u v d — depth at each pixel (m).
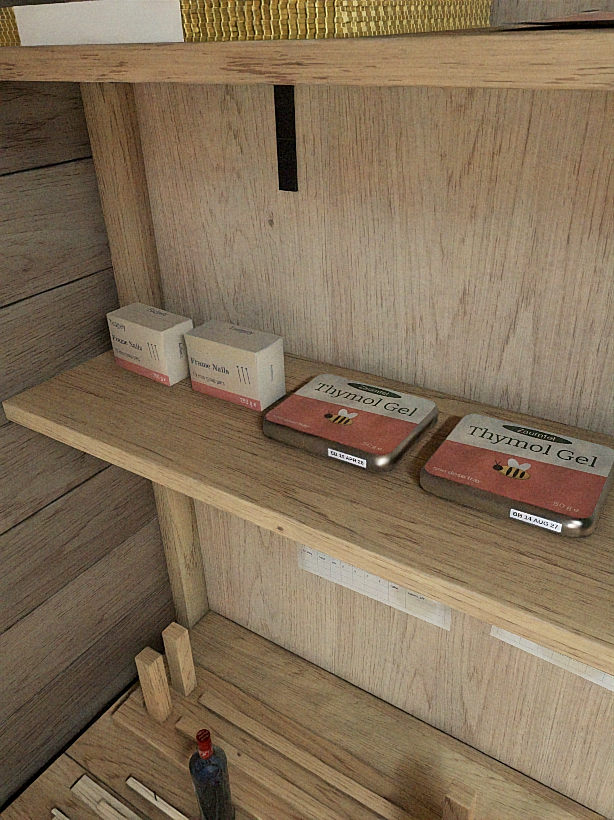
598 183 0.487
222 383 0.628
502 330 0.578
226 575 0.985
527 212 0.524
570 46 0.262
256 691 0.920
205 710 0.876
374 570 0.456
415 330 0.626
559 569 0.430
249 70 0.345
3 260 0.649
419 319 0.619
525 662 0.728
